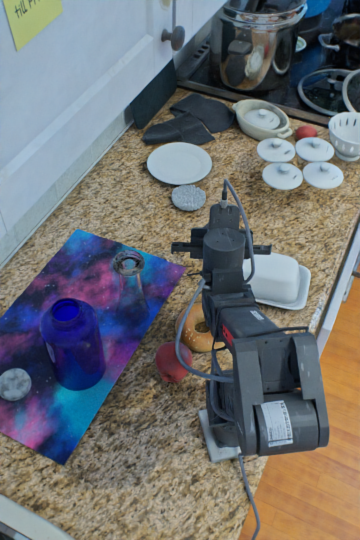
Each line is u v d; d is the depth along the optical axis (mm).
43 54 524
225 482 844
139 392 943
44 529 623
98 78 632
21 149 544
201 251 924
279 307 1055
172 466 860
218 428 840
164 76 1483
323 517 1669
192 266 1131
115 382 955
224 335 711
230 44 1385
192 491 835
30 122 542
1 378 941
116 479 846
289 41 1428
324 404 539
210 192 1280
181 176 1306
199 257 940
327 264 1136
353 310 2179
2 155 519
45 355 985
